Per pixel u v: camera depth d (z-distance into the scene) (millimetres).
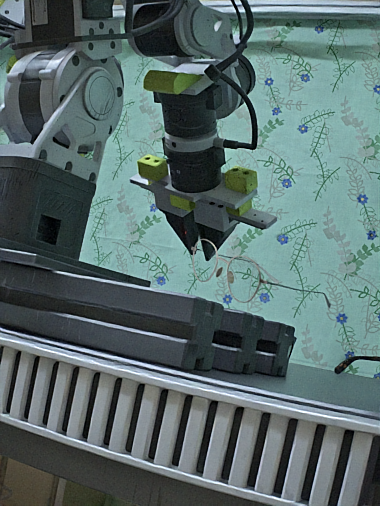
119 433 316
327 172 1280
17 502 2404
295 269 1270
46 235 525
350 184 1249
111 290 382
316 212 1275
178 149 729
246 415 293
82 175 541
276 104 1342
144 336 368
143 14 666
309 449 279
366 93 1271
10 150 510
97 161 555
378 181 1238
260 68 1374
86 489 1387
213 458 295
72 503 1395
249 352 443
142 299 373
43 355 341
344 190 1252
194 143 721
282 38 1367
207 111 709
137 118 1474
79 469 366
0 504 2504
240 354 429
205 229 783
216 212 750
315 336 1222
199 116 706
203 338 374
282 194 1302
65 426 332
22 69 542
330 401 328
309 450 279
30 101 532
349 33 1312
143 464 307
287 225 1290
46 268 403
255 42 1394
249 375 449
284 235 1288
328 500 273
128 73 1516
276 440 285
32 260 387
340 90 1299
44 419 338
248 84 778
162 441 307
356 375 1116
